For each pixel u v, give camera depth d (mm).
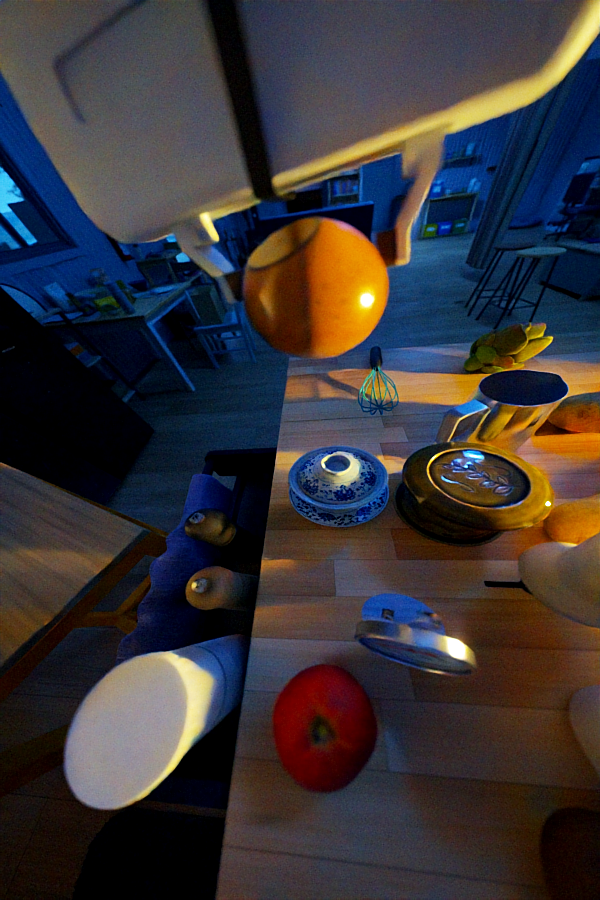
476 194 5603
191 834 633
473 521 204
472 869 141
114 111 101
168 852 621
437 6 73
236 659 221
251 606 282
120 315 1645
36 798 708
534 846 144
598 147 4645
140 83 95
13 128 1672
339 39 80
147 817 660
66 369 1204
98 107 102
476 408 269
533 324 405
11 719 831
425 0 73
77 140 109
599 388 411
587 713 157
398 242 124
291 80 87
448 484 227
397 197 7551
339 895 140
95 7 83
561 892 119
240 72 85
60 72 96
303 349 146
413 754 171
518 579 236
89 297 1780
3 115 1625
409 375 499
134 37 87
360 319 132
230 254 5296
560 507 240
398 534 279
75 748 136
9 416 1012
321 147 99
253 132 96
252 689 203
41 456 1073
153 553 381
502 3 71
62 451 1158
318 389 500
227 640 249
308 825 157
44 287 1690
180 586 293
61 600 294
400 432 391
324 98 89
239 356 2625
